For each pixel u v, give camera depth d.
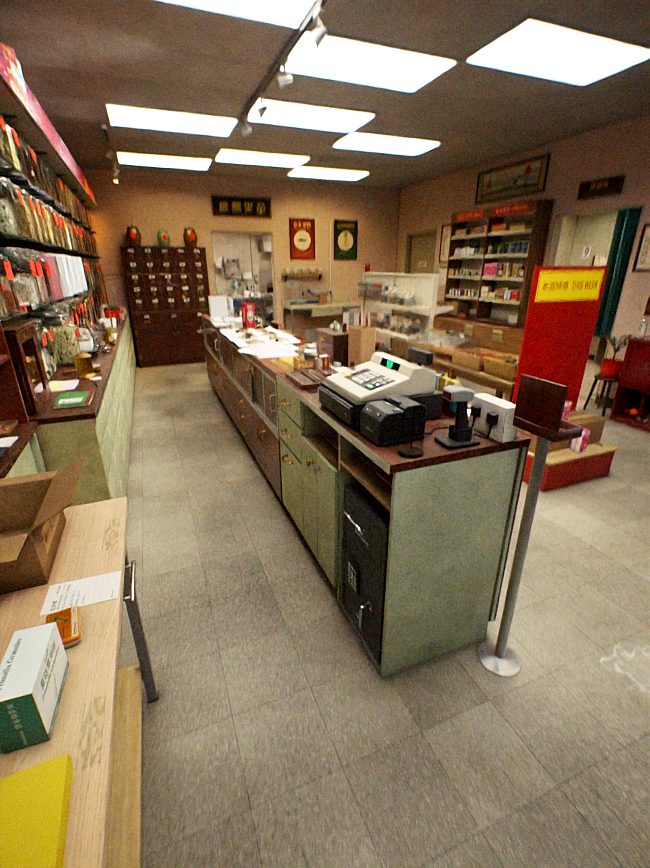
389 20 2.516
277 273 7.646
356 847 1.188
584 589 2.127
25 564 0.936
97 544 1.107
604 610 1.997
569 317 3.080
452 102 3.787
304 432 2.157
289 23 2.520
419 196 7.454
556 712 1.543
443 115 4.113
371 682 1.659
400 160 5.844
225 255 11.325
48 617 0.849
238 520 2.724
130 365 5.232
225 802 1.290
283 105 3.802
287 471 2.516
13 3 2.332
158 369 6.767
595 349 7.100
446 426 1.623
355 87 3.456
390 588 1.506
